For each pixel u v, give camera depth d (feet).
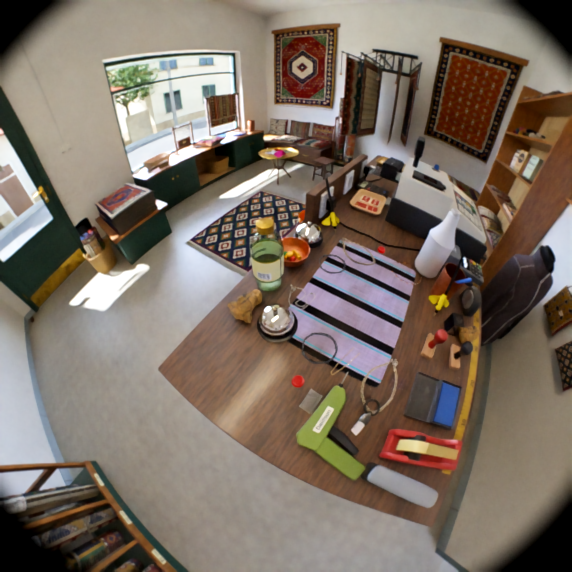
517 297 2.114
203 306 5.056
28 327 3.950
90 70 2.797
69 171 4.222
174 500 2.104
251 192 8.692
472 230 1.672
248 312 1.454
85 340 4.113
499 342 3.490
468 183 7.531
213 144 8.119
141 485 2.156
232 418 1.065
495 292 2.446
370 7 3.861
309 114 10.169
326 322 1.487
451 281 1.332
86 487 1.529
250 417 1.076
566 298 1.567
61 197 4.367
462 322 1.284
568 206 1.785
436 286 1.541
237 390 1.184
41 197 3.578
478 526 1.046
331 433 0.956
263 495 2.409
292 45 6.943
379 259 1.894
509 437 1.699
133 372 3.799
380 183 3.056
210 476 2.584
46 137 2.895
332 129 10.040
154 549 1.251
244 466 2.794
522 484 0.971
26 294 3.933
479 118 4.998
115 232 5.305
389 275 1.769
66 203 4.654
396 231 2.209
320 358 1.317
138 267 5.920
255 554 1.544
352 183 2.795
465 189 6.958
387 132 8.607
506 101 3.657
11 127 1.844
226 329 1.457
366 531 1.769
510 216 3.315
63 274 5.377
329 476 0.827
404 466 0.802
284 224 7.127
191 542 1.566
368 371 1.243
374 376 1.218
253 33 6.337
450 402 0.989
